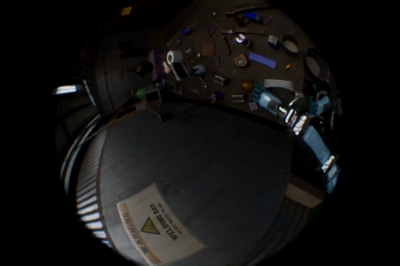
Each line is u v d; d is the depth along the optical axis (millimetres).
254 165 314
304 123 128
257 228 112
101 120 1691
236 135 493
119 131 704
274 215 123
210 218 180
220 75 520
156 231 132
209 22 319
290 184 195
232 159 362
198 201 233
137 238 84
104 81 1251
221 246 91
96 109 4351
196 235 133
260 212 156
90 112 3237
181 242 110
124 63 1505
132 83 1978
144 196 238
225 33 319
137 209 187
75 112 1411
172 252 70
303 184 153
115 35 640
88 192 184
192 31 448
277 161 296
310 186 116
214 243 104
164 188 275
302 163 307
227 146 431
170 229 147
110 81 1450
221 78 481
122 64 1477
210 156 392
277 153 331
